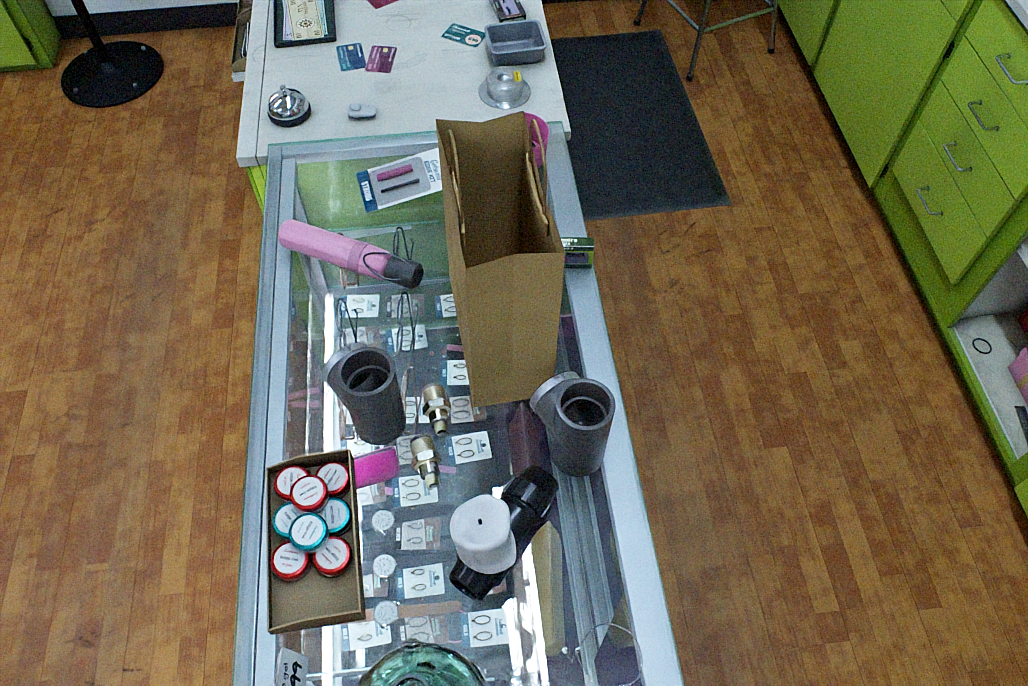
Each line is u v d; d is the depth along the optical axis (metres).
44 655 1.893
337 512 1.067
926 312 2.442
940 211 2.223
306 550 1.023
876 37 2.459
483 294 0.968
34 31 2.938
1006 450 2.071
